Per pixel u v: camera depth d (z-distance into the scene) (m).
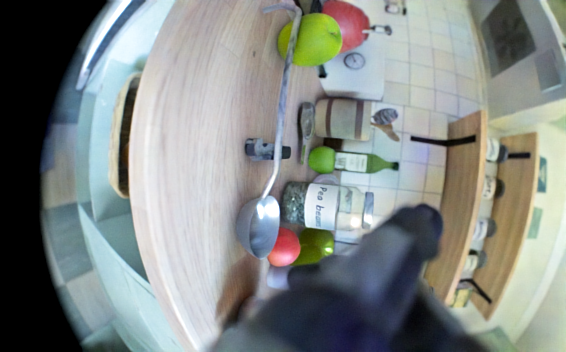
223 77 0.132
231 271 0.183
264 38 0.173
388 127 0.635
